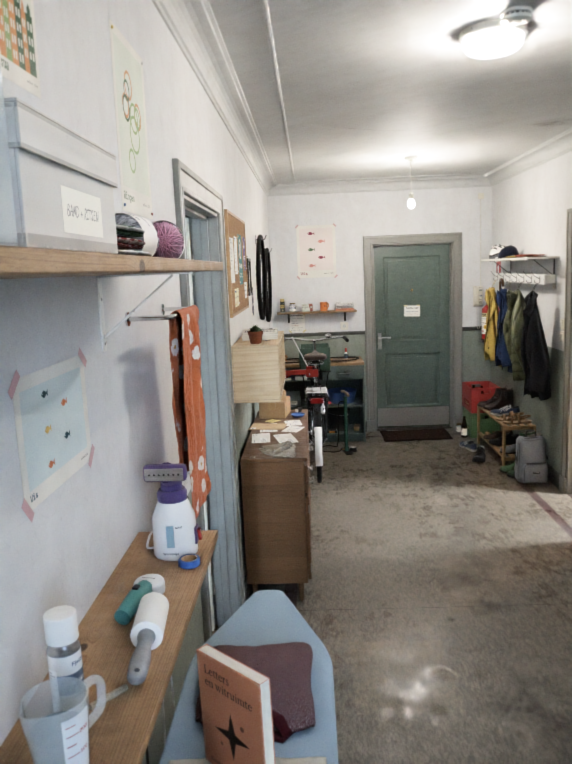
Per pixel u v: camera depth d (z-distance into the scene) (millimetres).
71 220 588
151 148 1828
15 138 477
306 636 1737
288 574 3644
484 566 4012
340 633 3345
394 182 6945
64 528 1104
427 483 5586
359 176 6571
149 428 1701
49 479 1047
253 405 4656
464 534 4501
